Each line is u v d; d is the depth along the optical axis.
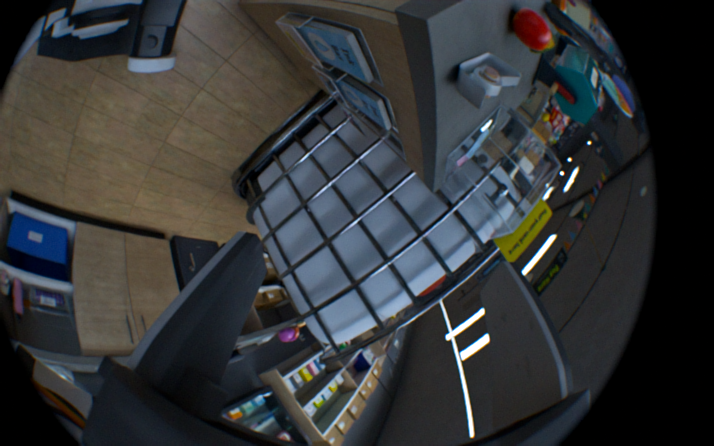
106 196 0.796
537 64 0.276
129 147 0.735
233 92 0.883
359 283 0.768
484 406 1.001
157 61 0.446
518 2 0.091
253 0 0.397
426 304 0.643
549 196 4.839
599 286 0.606
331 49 0.285
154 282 0.944
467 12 0.107
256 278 0.072
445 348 3.174
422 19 0.112
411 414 1.759
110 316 0.570
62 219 0.537
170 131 0.835
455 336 3.350
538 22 0.080
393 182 0.839
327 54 0.318
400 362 3.634
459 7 0.101
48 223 0.445
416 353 3.955
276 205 1.078
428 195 0.762
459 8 0.102
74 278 0.478
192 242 1.489
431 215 0.740
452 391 1.710
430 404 1.741
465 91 0.171
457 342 3.033
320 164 1.019
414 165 0.519
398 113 0.345
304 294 0.868
